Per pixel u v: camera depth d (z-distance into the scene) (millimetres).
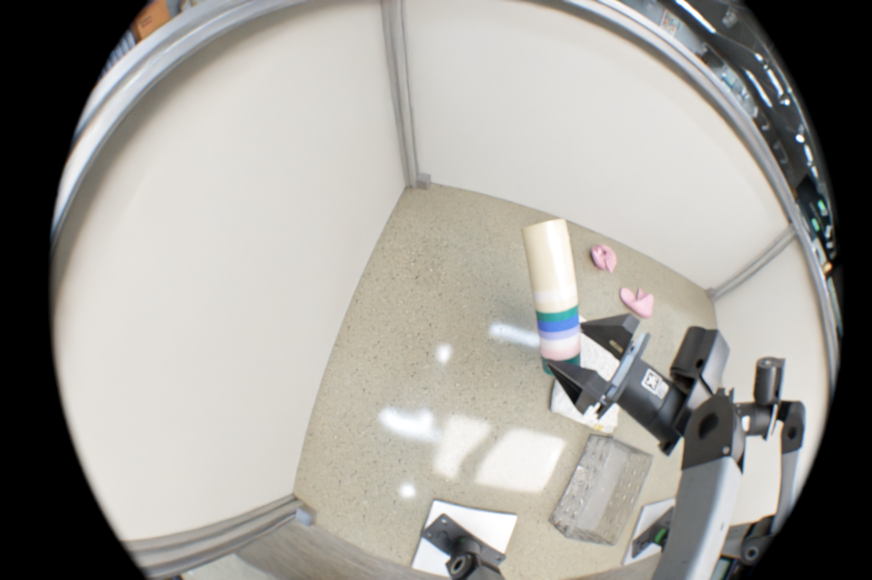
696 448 81
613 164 435
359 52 270
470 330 519
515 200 671
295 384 368
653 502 297
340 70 255
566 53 271
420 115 508
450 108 473
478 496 372
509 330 519
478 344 506
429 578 699
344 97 298
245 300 231
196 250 141
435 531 318
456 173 652
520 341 508
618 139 375
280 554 632
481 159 583
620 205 522
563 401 420
